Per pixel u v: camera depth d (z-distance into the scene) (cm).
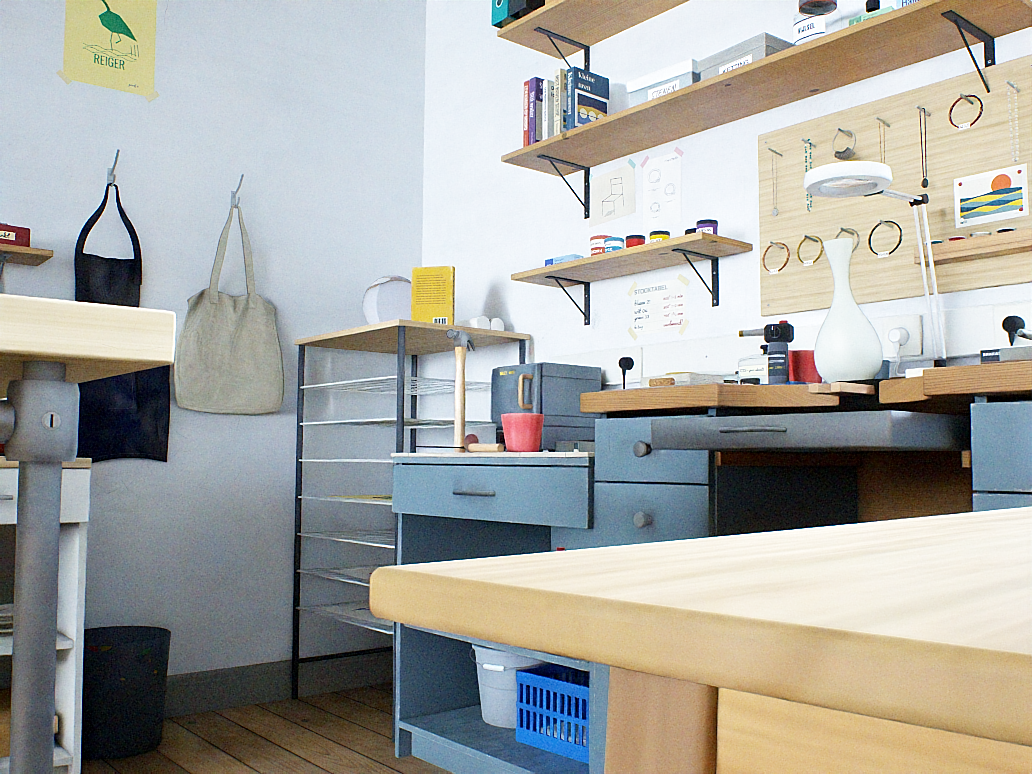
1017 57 192.9
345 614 297.6
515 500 216.4
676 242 235.1
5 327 57.2
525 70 315.7
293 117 325.6
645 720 28.9
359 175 341.2
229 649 301.4
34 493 61.2
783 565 29.0
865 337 172.3
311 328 326.0
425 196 357.3
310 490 322.5
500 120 324.6
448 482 236.4
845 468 203.8
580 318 289.2
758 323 239.4
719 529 175.8
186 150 300.9
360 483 335.0
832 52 205.3
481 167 331.5
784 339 193.3
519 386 254.5
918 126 207.3
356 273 338.4
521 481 215.1
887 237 211.8
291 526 317.4
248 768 240.3
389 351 337.9
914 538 39.3
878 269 213.1
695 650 19.7
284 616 314.0
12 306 57.5
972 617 19.2
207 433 300.7
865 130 217.2
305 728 277.3
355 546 332.4
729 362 240.7
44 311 58.6
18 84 269.8
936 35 196.0
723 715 27.7
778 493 188.0
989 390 132.5
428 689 257.8
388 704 306.0
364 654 329.1
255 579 308.3
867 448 138.3
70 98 278.9
